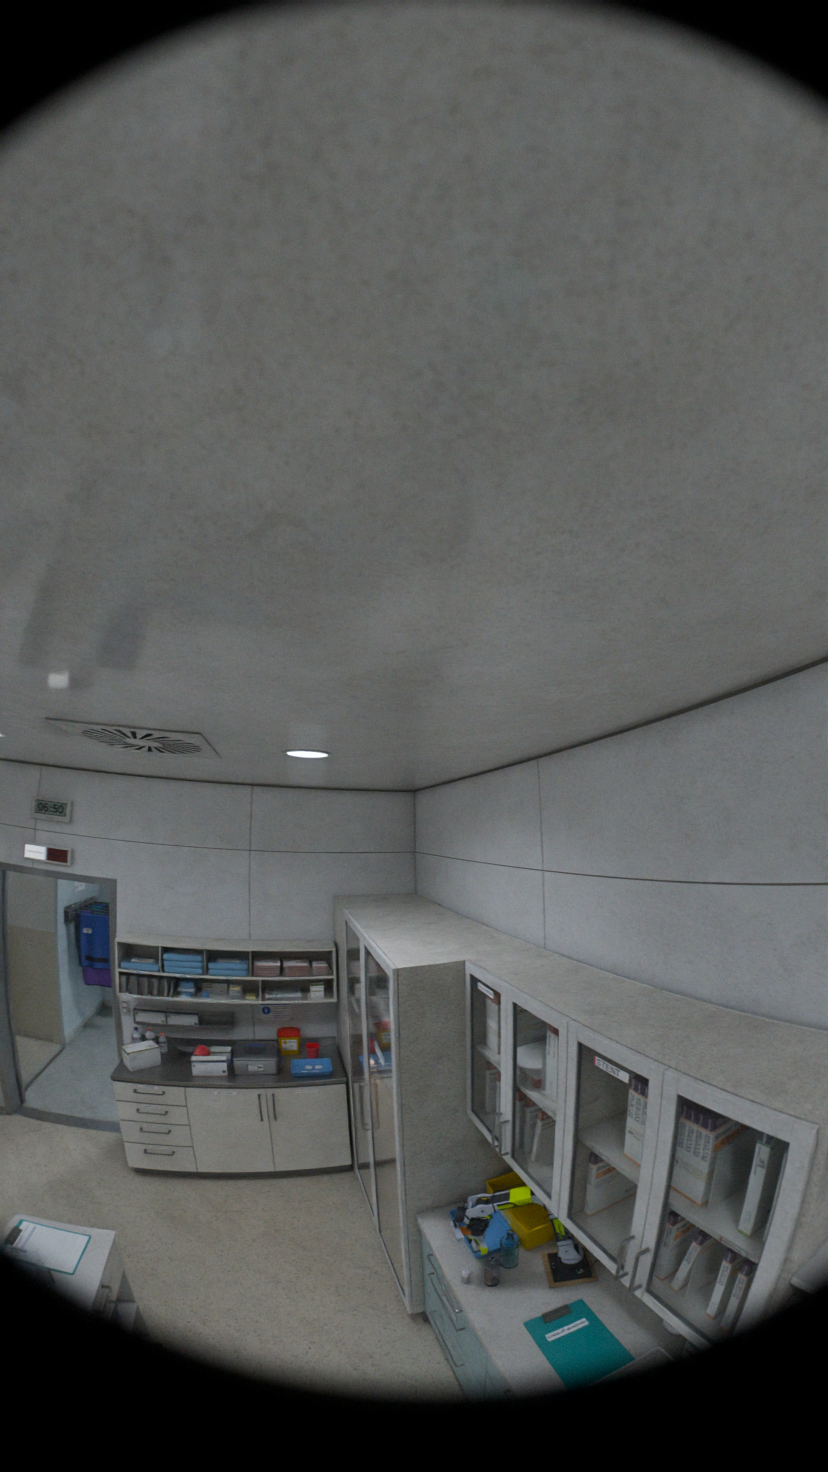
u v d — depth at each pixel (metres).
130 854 2.754
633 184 0.132
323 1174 2.042
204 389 0.261
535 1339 0.485
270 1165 1.925
